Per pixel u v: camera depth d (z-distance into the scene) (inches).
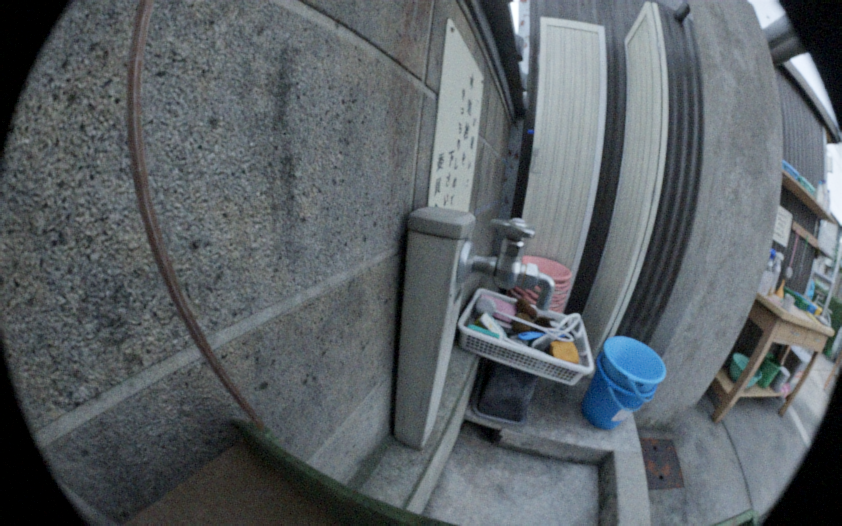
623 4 25.50
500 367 28.35
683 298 23.78
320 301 7.41
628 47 28.20
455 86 13.38
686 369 23.14
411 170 11.17
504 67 23.89
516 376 27.62
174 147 2.69
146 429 2.16
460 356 27.31
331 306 7.97
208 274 3.89
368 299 10.15
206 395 3.82
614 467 19.19
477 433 31.96
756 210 13.63
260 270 5.16
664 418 25.63
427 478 15.71
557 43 33.66
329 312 7.92
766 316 16.14
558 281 36.84
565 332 27.69
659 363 23.61
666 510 11.17
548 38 34.02
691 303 21.96
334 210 7.19
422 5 7.92
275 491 3.39
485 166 27.30
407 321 12.53
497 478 24.13
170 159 2.69
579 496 19.04
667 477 16.57
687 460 17.30
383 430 15.31
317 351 7.63
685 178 31.99
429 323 11.99
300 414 7.09
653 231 38.09
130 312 2.30
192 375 3.53
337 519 2.75
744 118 11.41
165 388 2.85
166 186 2.75
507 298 35.98
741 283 16.77
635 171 31.25
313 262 6.83
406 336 12.84
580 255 42.42
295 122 5.05
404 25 7.42
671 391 24.74
